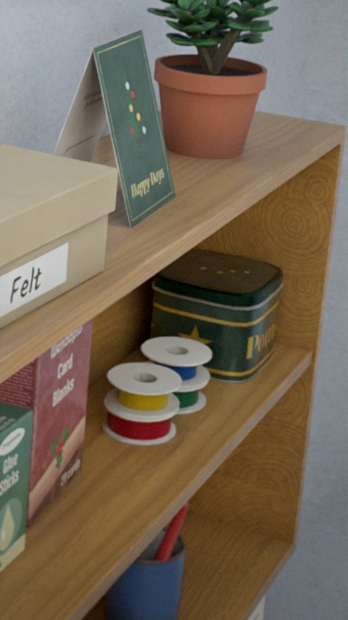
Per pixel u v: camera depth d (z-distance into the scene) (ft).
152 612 4.830
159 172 4.079
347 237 7.082
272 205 5.306
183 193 4.202
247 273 5.145
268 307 5.086
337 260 7.131
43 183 3.281
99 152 4.588
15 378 3.886
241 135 4.614
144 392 4.488
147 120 4.047
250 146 4.789
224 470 5.632
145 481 4.287
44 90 4.429
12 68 4.212
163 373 4.639
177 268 5.148
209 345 5.011
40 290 3.231
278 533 5.586
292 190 5.259
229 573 5.330
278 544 5.555
